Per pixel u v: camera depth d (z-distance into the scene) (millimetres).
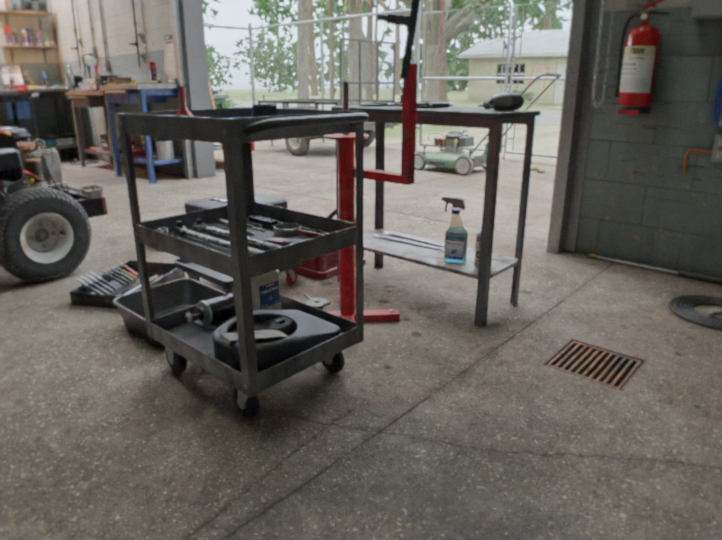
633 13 2446
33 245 2464
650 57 2325
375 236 2466
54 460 1295
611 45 2548
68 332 1985
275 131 1231
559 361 1777
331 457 1320
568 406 1522
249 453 1333
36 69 6709
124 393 1590
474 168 5864
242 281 1253
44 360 1778
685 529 1079
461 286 2439
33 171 2613
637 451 1325
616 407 1513
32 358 1791
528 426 1434
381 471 1270
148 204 4147
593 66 2624
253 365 1338
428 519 1125
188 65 4926
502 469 1273
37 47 6510
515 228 3418
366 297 2316
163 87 4850
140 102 4780
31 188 2396
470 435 1400
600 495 1182
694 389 1594
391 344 1898
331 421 1463
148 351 1846
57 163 2715
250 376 1338
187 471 1267
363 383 1650
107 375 1689
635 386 1618
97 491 1196
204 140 1210
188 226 1700
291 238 1585
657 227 2619
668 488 1196
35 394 1578
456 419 1469
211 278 2206
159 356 1812
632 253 2732
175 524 1108
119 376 1684
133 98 4928
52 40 6633
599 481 1226
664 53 2404
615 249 2786
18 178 2397
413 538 1077
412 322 2072
